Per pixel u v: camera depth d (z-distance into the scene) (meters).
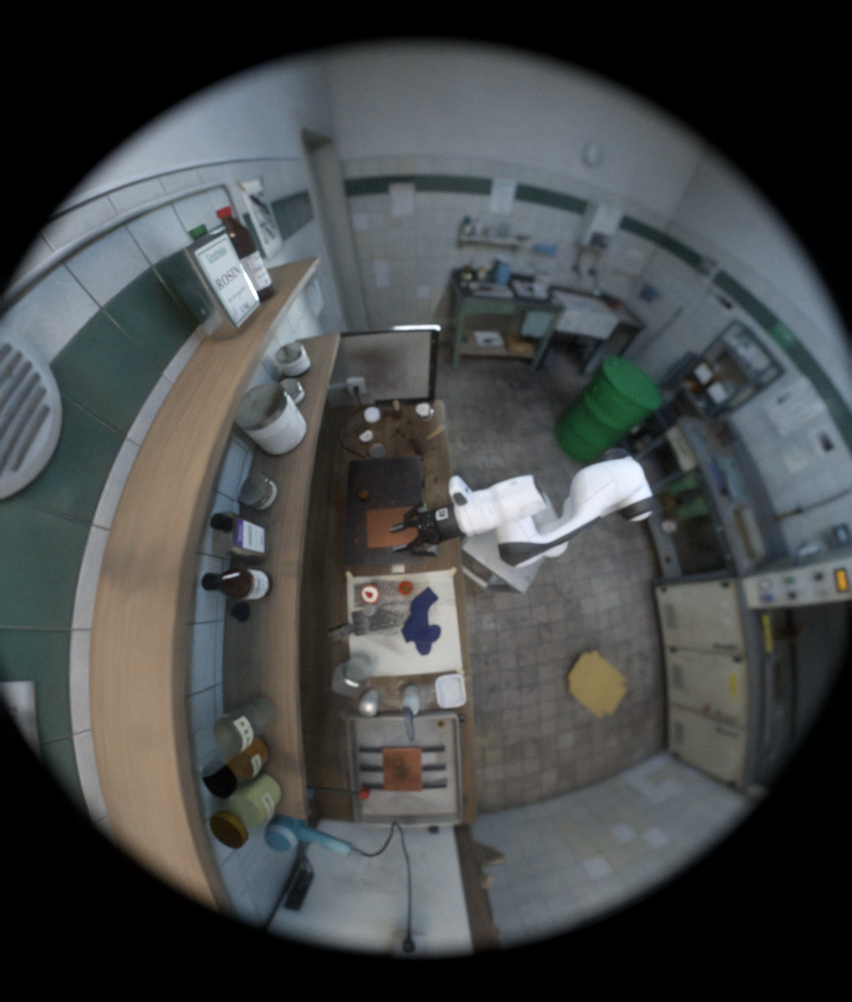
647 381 1.449
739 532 0.929
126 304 0.198
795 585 0.484
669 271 1.328
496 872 0.546
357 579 0.917
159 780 0.105
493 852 0.420
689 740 0.850
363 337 0.877
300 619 0.781
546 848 0.634
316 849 0.375
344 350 0.927
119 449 0.239
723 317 1.007
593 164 0.832
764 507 0.946
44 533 0.124
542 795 1.060
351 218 1.445
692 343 1.385
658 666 1.379
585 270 1.799
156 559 0.207
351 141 0.854
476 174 1.122
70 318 0.120
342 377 1.070
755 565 0.838
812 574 0.398
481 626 1.621
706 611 1.051
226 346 0.361
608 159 0.768
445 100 0.593
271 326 0.382
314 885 0.237
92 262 0.116
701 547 1.543
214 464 0.271
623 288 1.880
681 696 1.067
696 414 1.522
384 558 0.850
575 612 1.626
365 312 2.315
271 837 0.234
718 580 1.015
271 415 0.486
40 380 0.100
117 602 0.182
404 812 0.547
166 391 0.318
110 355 0.197
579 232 1.421
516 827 0.856
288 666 0.413
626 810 0.693
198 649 0.352
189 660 0.323
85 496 0.184
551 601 1.671
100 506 0.207
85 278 0.117
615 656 1.464
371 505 0.928
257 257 0.350
